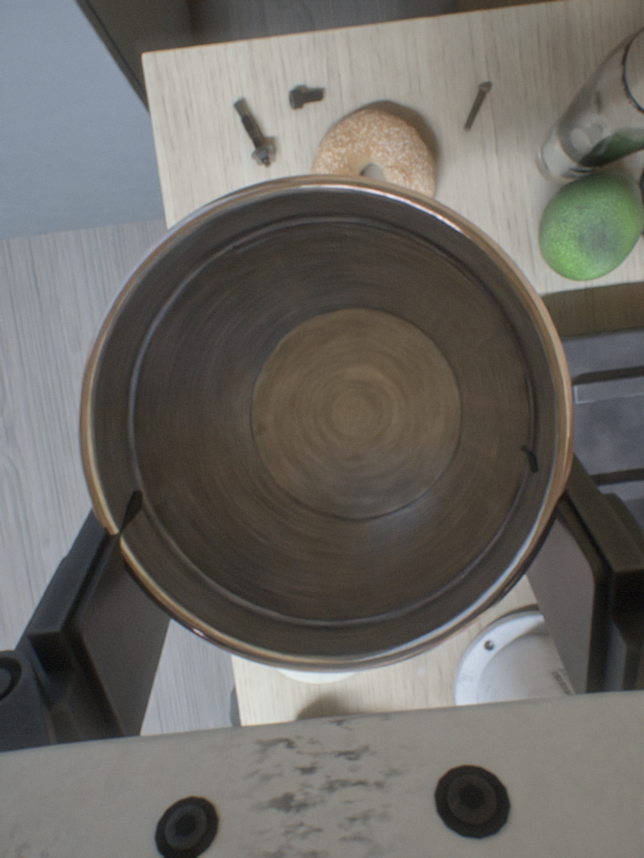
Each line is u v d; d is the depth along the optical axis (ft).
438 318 0.547
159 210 3.866
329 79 1.532
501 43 1.532
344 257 0.476
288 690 1.679
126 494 0.400
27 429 4.478
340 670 0.359
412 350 0.653
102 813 0.180
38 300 4.393
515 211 1.571
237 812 0.175
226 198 0.357
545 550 0.375
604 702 0.190
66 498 4.530
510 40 1.531
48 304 4.397
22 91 2.109
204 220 0.360
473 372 0.546
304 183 0.352
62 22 1.741
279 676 1.675
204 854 0.166
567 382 0.339
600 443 1.424
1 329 4.408
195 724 4.711
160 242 0.363
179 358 0.470
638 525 0.351
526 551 0.344
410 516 0.608
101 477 0.376
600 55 1.539
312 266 0.496
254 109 1.536
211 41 4.251
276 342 0.665
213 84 1.529
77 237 4.357
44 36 1.798
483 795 0.168
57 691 0.305
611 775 0.171
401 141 1.462
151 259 0.364
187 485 0.482
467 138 1.552
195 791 0.182
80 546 0.359
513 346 0.391
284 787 0.179
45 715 0.276
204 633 0.367
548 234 1.398
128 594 0.374
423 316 0.585
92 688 0.328
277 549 0.521
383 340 0.656
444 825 0.165
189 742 0.196
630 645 0.284
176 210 1.555
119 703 0.343
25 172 2.891
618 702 0.189
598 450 1.425
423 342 0.651
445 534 0.486
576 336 1.442
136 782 0.187
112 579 0.354
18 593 4.590
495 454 0.473
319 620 0.410
